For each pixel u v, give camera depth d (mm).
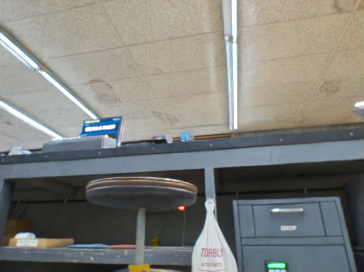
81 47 2938
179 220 1776
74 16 2526
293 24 2628
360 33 2735
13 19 2554
